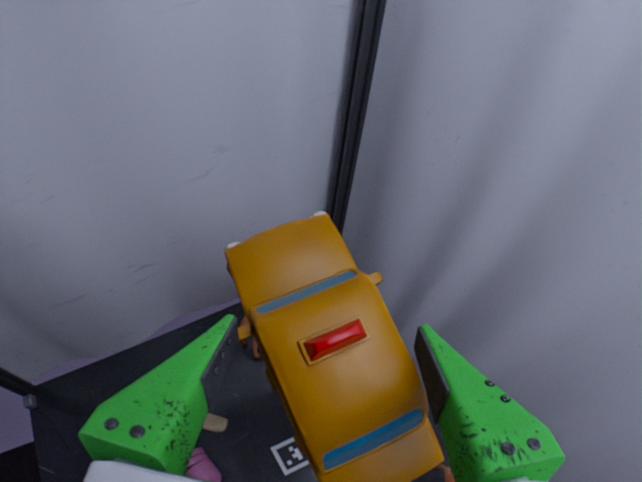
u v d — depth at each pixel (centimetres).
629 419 16.7
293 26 25.4
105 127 23.2
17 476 76.0
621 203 15.0
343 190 42.6
